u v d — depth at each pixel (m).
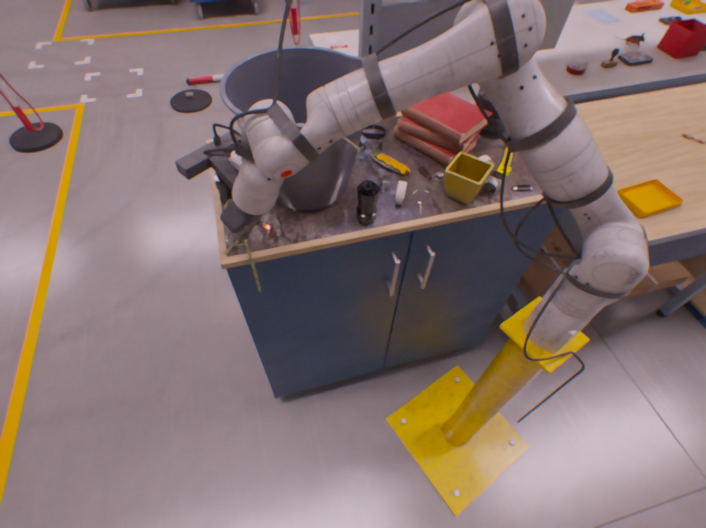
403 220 0.956
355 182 1.034
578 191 0.587
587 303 0.728
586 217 0.676
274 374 1.398
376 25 1.052
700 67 1.603
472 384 1.705
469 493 1.459
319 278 1.019
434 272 1.157
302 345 1.285
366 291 1.134
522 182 1.048
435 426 1.597
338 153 0.819
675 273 1.714
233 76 0.834
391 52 1.186
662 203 1.123
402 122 1.088
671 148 1.281
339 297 1.118
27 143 2.564
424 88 0.494
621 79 1.539
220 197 0.927
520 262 1.257
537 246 1.206
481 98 1.091
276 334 1.182
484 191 1.012
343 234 0.926
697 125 1.361
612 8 1.943
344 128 0.524
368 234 0.928
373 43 1.086
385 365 1.632
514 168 1.082
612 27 1.815
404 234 0.974
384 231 0.936
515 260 1.237
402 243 1.001
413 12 1.115
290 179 0.849
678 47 1.620
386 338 1.426
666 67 1.600
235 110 0.740
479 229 1.048
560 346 0.844
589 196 0.596
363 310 1.216
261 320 1.098
